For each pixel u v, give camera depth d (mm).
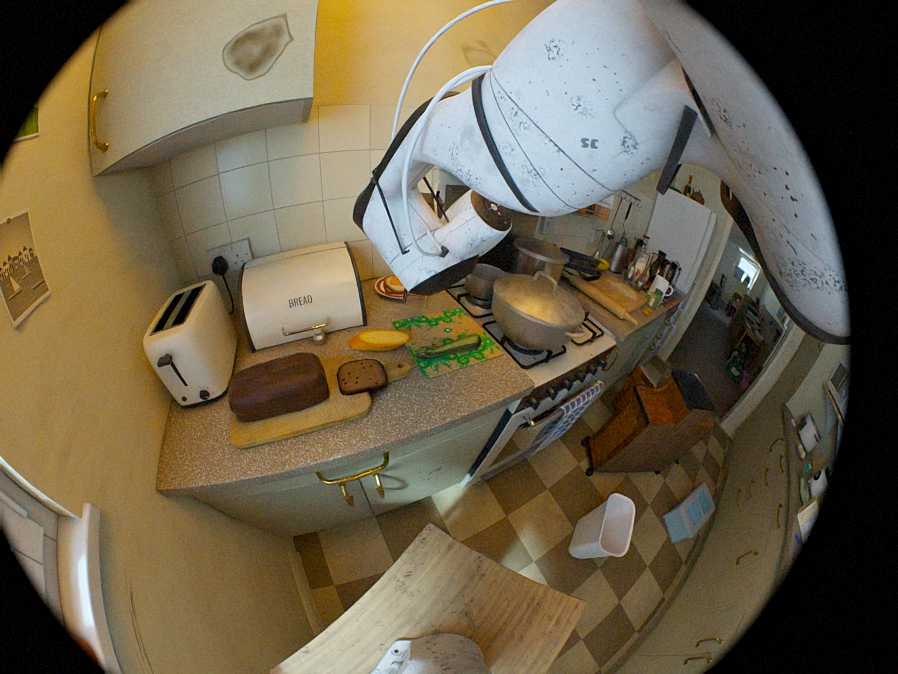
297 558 808
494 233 283
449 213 318
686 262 1154
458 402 499
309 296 595
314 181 607
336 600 710
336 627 224
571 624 191
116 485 181
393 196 272
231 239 604
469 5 272
